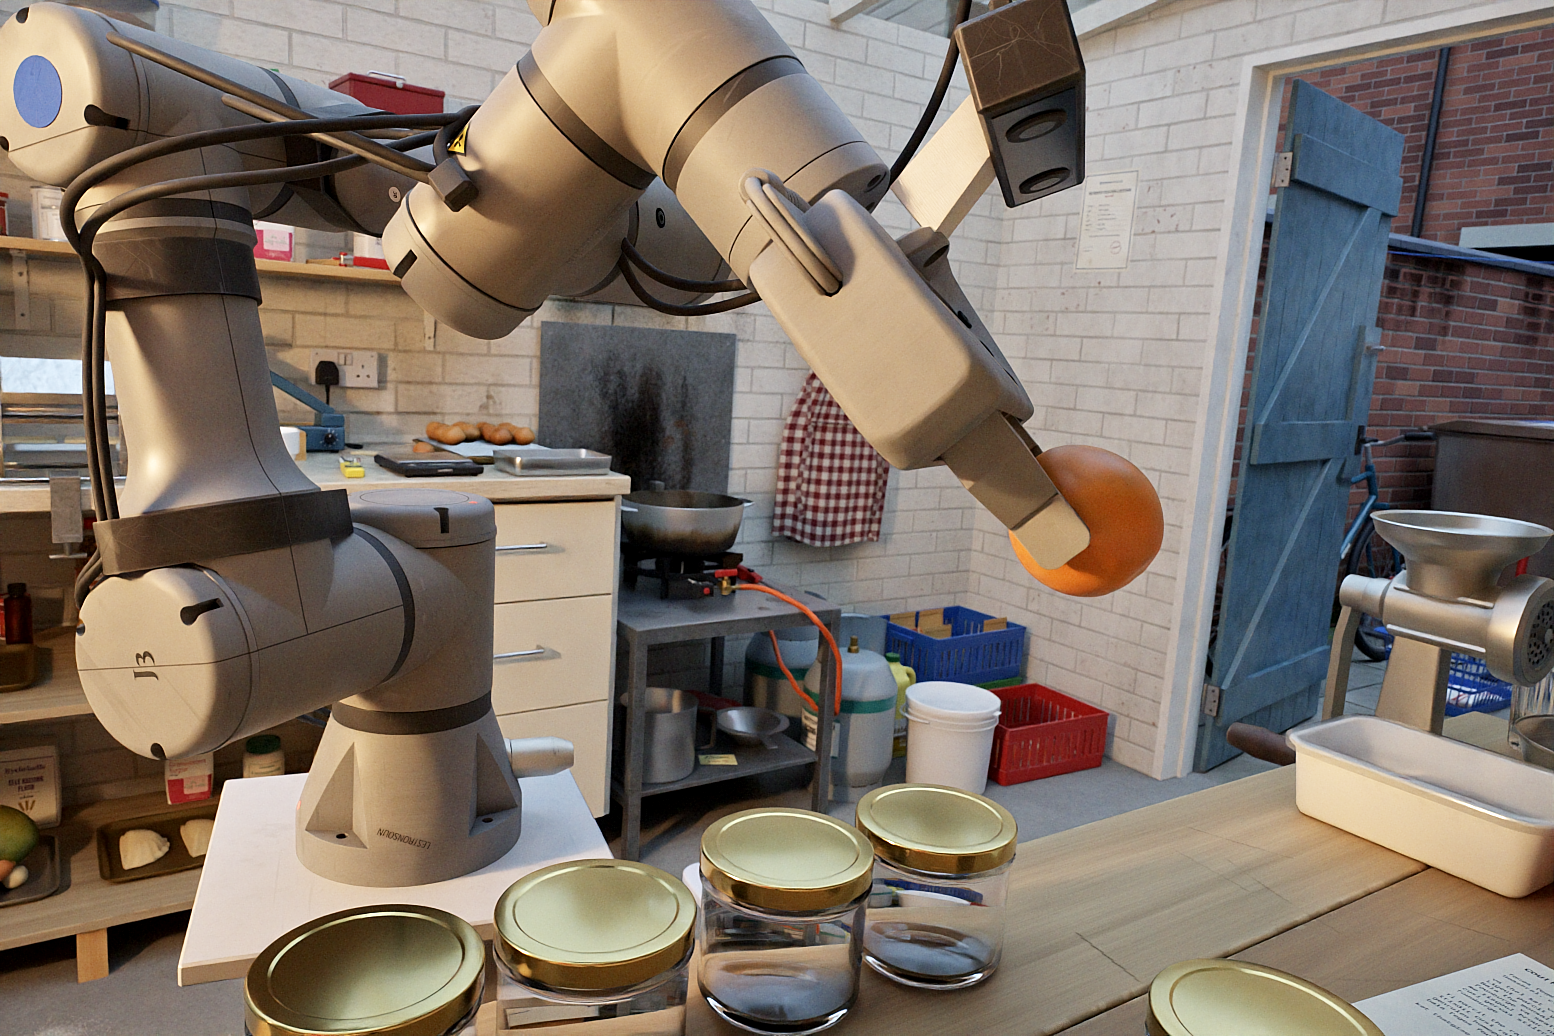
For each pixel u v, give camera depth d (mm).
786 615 2578
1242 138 2856
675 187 371
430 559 578
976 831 550
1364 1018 410
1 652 2056
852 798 2863
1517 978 589
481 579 607
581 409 2837
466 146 386
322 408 2354
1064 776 3133
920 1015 522
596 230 402
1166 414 3081
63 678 1954
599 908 452
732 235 357
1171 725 3132
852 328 271
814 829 539
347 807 598
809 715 2865
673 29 350
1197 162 2970
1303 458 3304
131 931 2082
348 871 584
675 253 478
